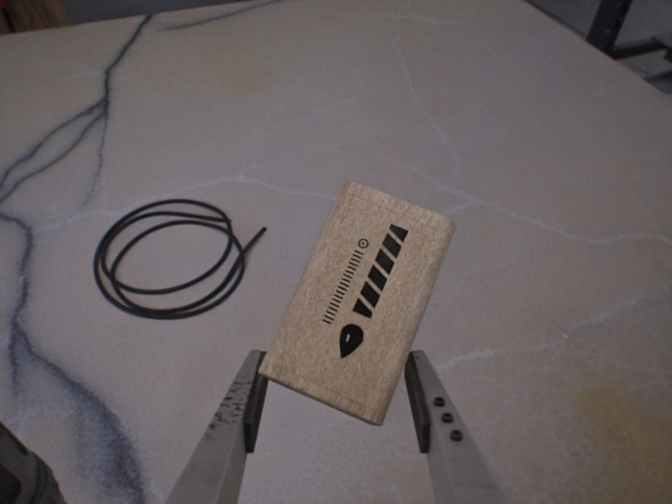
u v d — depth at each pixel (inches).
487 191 18.66
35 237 16.48
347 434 12.45
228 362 13.67
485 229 17.34
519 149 20.44
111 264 15.82
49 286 15.17
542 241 17.04
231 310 14.80
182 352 13.83
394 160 19.71
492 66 24.93
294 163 19.40
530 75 24.46
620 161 20.13
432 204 18.10
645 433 12.66
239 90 22.76
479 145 20.53
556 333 14.59
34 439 12.11
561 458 12.19
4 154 19.28
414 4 29.59
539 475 11.91
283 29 26.92
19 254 15.97
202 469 4.03
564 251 16.76
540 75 24.50
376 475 11.81
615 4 56.60
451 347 14.19
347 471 11.86
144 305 14.82
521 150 20.40
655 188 19.08
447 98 22.83
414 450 12.23
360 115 21.71
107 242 16.22
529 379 13.59
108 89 22.53
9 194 17.80
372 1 29.69
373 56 25.22
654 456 12.27
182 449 12.08
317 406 12.91
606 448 12.38
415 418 5.16
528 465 12.06
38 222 16.93
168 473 11.70
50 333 14.09
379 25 27.58
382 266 5.20
